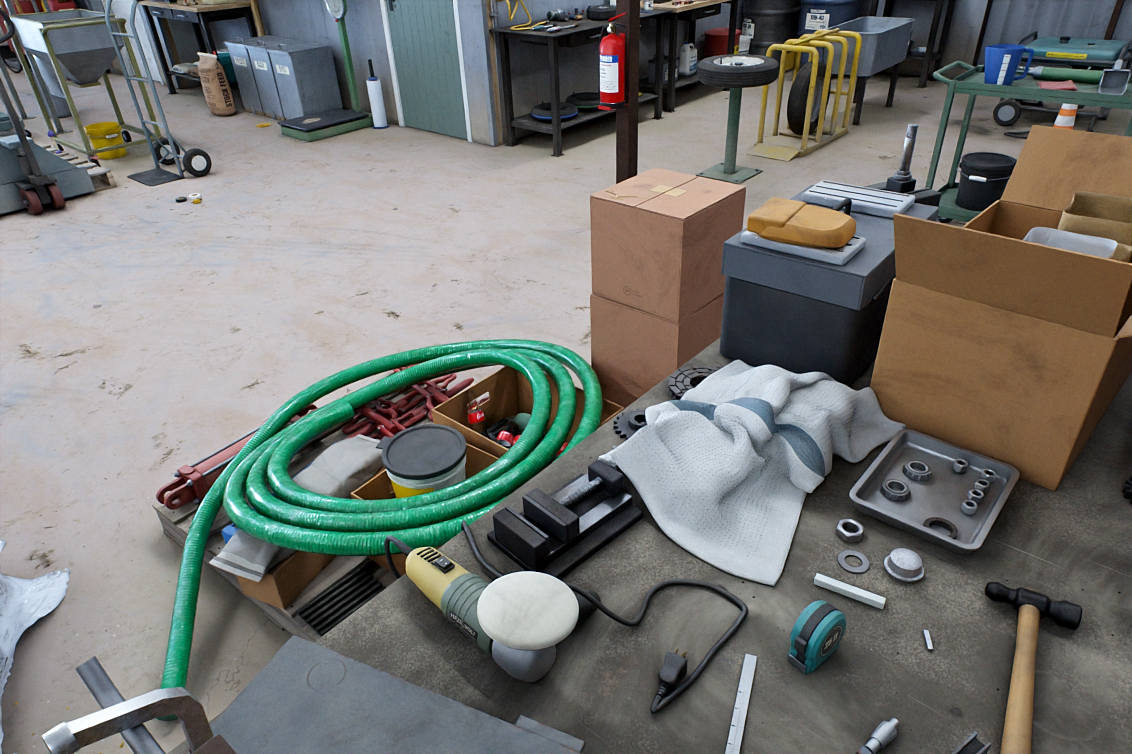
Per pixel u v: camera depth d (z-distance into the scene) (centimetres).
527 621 95.4
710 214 213.8
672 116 679.3
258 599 204.2
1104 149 155.1
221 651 205.7
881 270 149.4
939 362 135.4
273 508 192.9
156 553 237.8
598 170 553.9
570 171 554.1
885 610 110.8
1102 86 361.6
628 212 215.4
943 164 536.2
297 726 84.0
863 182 510.8
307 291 395.4
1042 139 161.7
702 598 113.6
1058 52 574.9
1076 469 135.8
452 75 612.3
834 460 139.9
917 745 93.6
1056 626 107.8
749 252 155.6
